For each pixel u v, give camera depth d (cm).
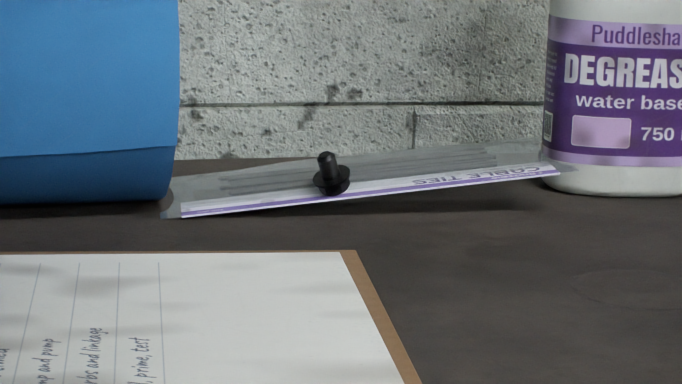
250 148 97.8
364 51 97.9
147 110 71.1
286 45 96.7
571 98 82.3
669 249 72.6
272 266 66.3
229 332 57.0
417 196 82.4
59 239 71.1
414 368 54.1
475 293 64.4
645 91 81.6
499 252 71.2
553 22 82.7
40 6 69.0
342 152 99.2
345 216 77.4
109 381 51.3
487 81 100.3
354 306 60.8
